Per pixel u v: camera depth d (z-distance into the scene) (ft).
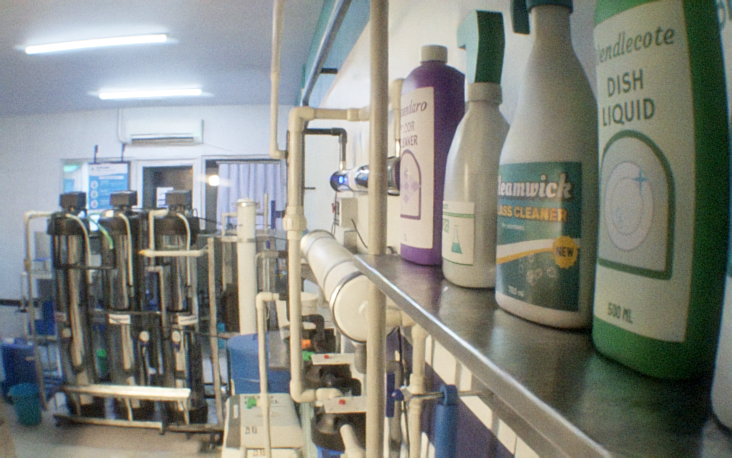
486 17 1.470
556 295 1.044
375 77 2.438
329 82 9.091
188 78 17.650
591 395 0.684
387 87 2.459
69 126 22.804
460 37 1.665
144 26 11.277
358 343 3.389
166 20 11.020
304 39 13.382
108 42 11.738
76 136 22.910
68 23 10.203
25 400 10.655
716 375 0.556
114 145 23.296
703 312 0.678
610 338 0.817
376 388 2.532
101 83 17.196
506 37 2.100
